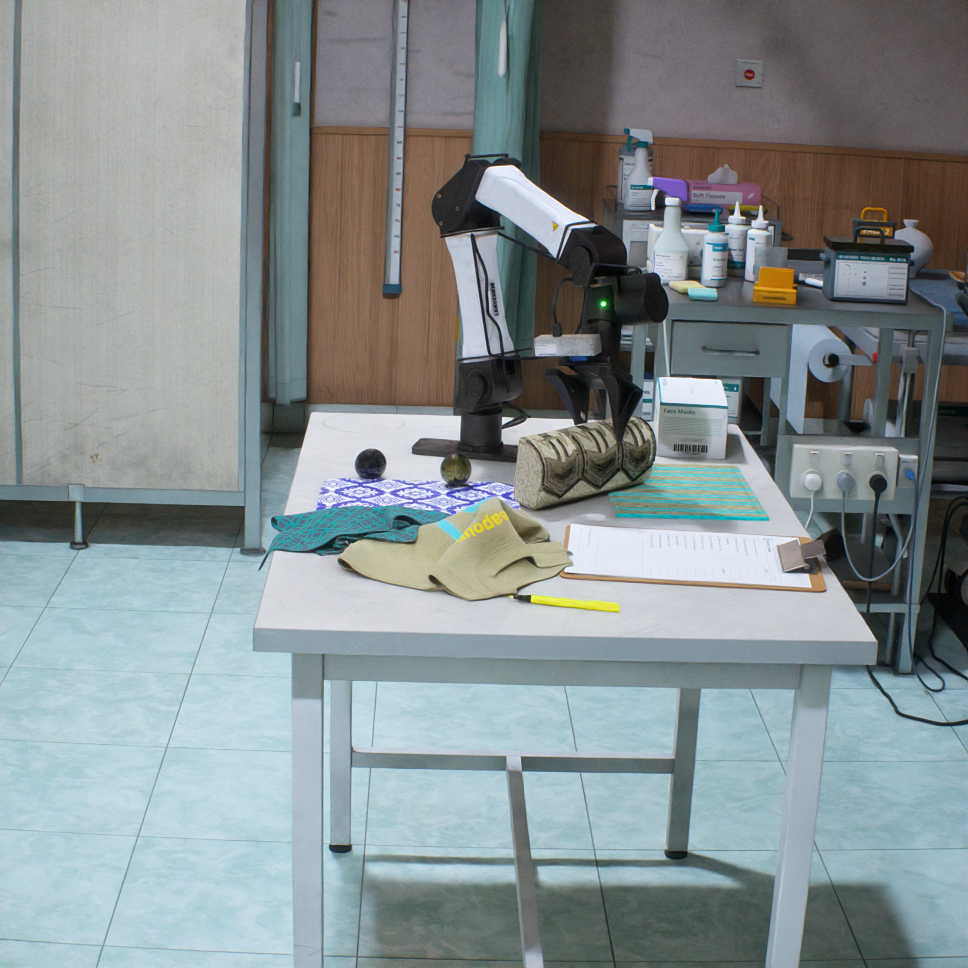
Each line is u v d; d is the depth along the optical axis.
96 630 4.241
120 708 3.800
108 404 4.728
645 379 5.742
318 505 2.537
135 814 3.322
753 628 2.132
